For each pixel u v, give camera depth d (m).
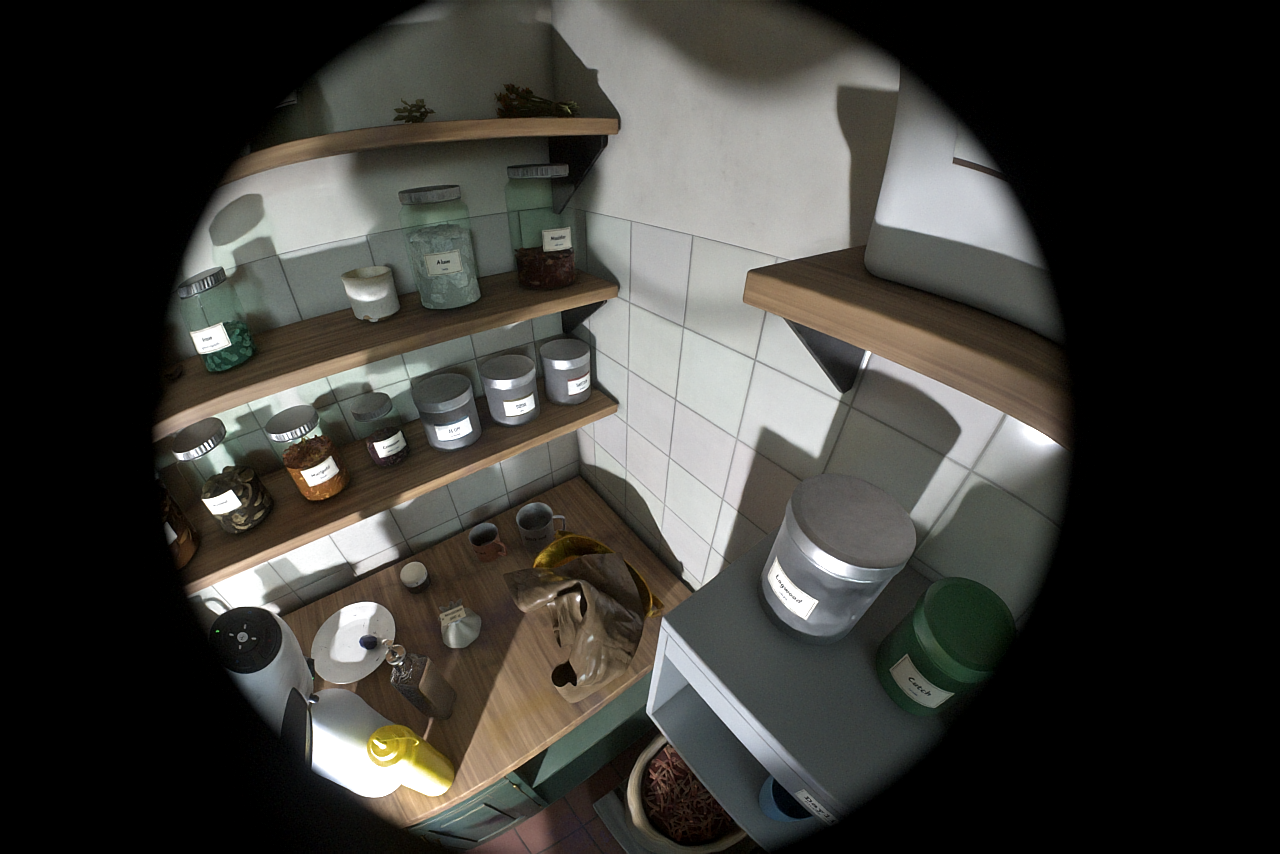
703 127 0.502
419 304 0.697
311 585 0.919
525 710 0.750
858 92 0.340
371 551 0.986
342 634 0.851
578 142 0.690
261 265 0.582
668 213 0.613
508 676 0.803
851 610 0.360
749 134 0.455
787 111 0.407
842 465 0.523
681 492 0.869
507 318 0.666
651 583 0.986
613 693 0.781
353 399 0.786
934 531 0.442
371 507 0.680
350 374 0.760
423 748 0.549
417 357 0.828
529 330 0.958
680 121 0.526
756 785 0.537
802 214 0.445
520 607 0.791
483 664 0.822
